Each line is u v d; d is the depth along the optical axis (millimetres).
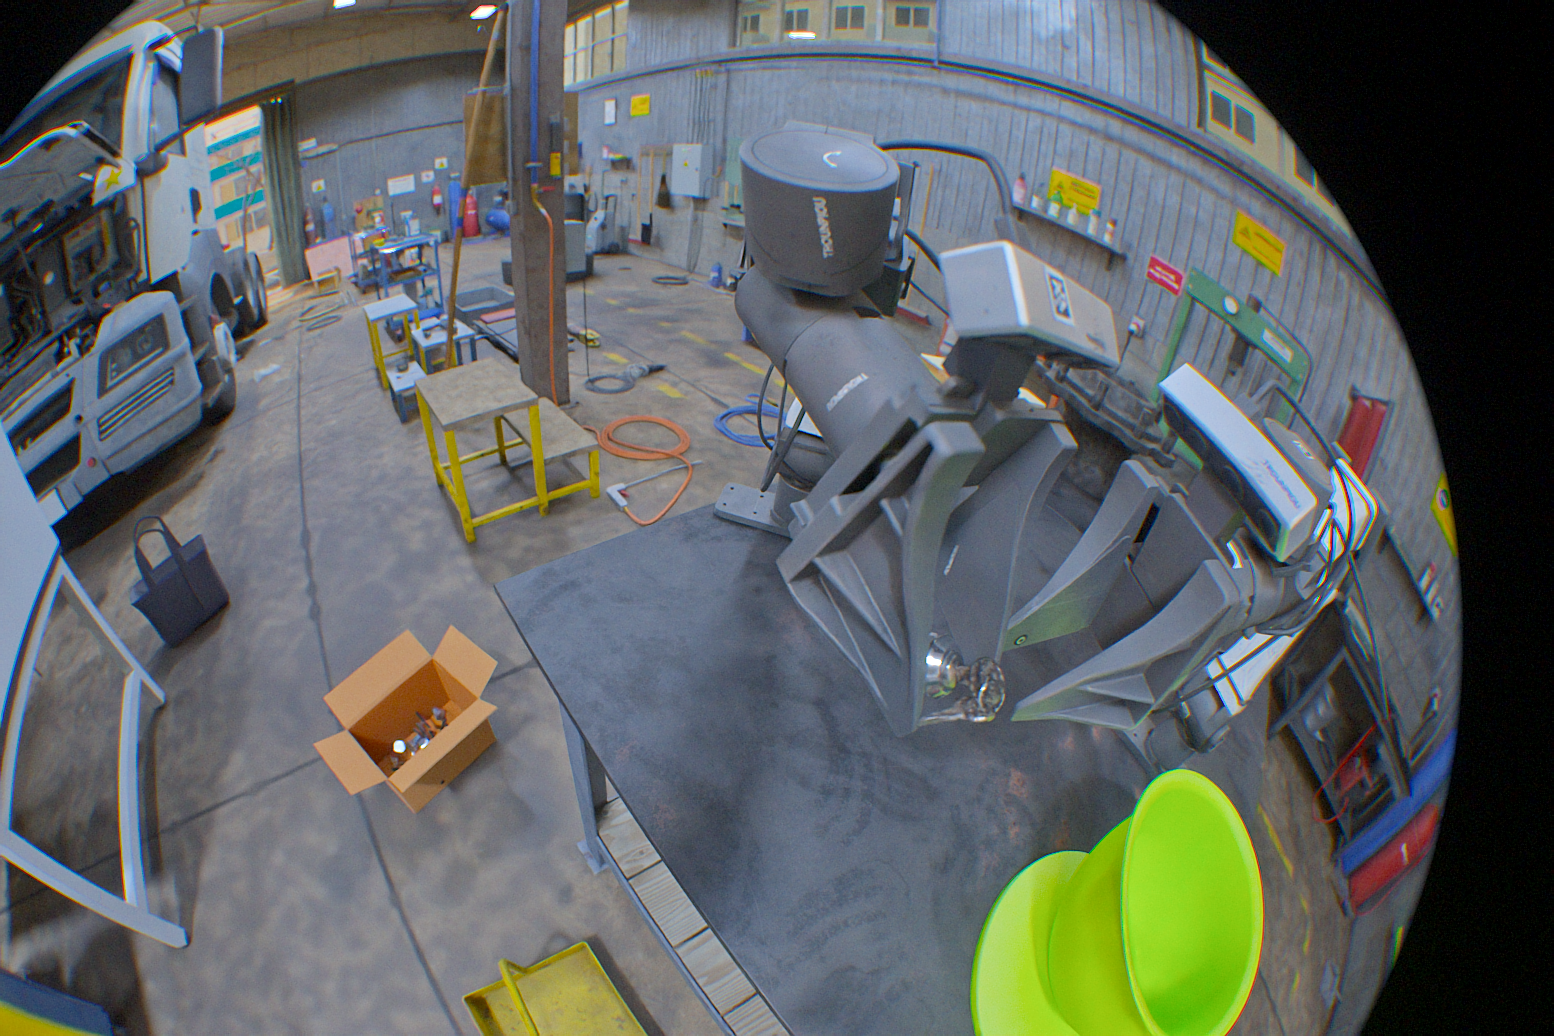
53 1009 370
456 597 1735
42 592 722
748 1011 794
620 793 433
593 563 604
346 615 1672
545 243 1931
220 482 2300
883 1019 304
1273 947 648
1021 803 417
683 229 4871
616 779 439
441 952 1028
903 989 318
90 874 911
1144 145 879
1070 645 550
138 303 1369
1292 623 136
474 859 1186
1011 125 1584
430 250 7328
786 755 457
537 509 2046
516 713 1460
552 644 529
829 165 121
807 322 186
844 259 148
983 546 200
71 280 980
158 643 1552
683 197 4575
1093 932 232
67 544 2044
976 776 439
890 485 149
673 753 456
